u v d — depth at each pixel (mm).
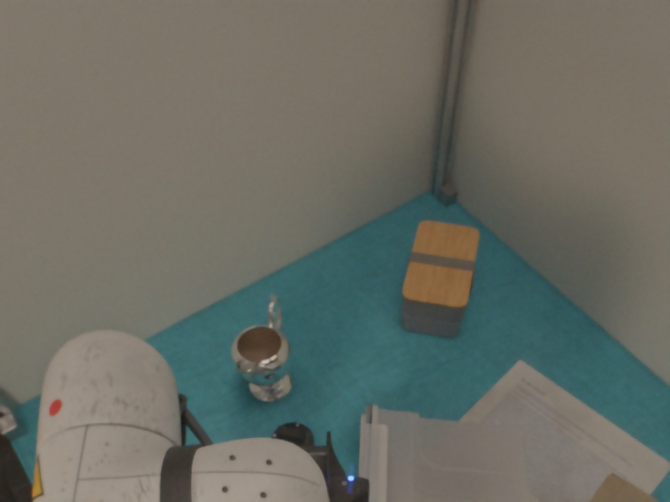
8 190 621
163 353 900
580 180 793
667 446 820
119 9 557
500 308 936
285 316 932
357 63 764
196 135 704
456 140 958
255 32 652
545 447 820
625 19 625
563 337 909
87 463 270
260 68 688
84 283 767
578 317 927
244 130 738
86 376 292
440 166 988
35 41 537
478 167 950
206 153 730
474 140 923
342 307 939
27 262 696
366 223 1024
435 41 814
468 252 880
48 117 591
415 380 874
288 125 772
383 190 985
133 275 805
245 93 701
